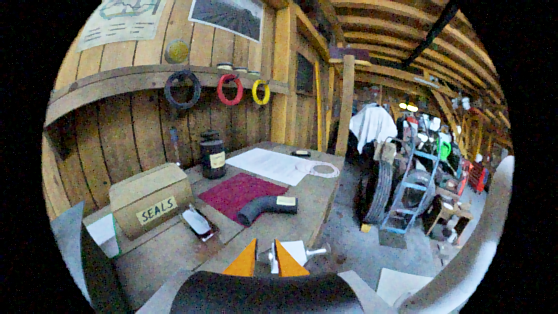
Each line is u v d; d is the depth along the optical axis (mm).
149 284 141
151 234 267
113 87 170
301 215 415
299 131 1881
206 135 526
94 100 127
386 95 6370
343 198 1904
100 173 268
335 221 1493
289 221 390
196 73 389
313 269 959
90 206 207
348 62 710
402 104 6013
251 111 1014
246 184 561
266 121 1203
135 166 424
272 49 1008
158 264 197
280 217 405
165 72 296
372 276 793
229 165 722
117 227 230
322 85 2417
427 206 1163
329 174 662
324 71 2392
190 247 270
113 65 208
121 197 222
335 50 744
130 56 260
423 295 66
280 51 997
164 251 236
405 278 159
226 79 480
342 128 873
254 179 602
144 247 221
